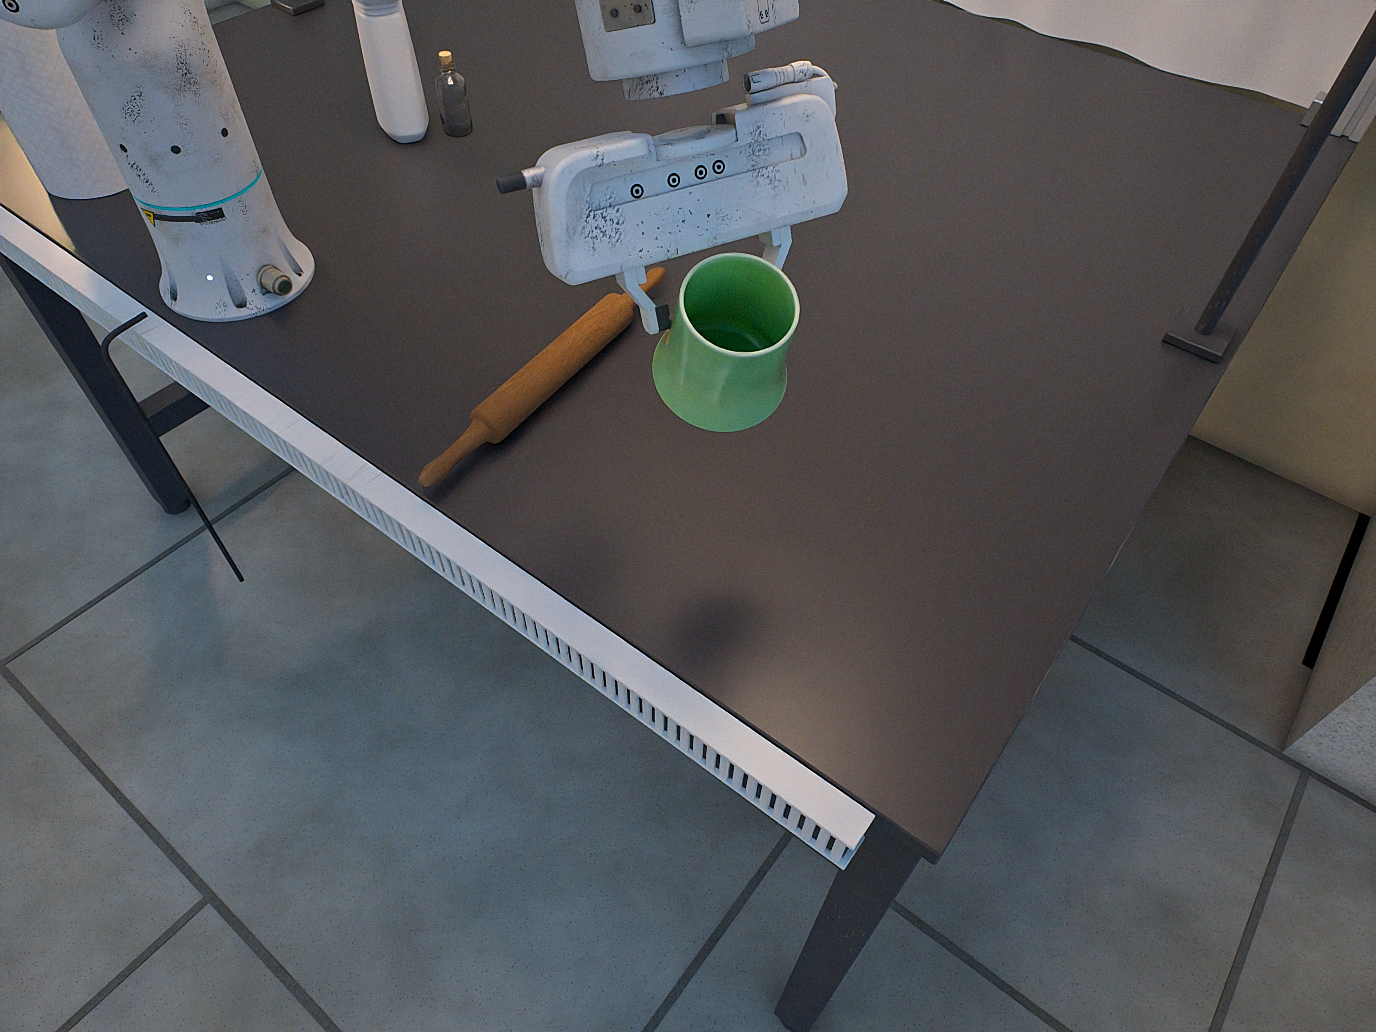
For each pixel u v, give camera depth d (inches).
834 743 26.07
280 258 37.66
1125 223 44.00
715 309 24.70
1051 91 52.76
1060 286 40.55
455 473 32.31
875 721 26.55
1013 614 29.12
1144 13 54.42
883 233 42.84
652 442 33.58
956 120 50.17
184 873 51.41
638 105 50.21
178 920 49.81
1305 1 49.59
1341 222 60.59
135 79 30.42
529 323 37.80
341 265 39.99
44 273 40.44
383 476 32.28
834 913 32.67
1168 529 70.00
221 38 54.03
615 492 31.95
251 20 55.74
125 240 40.72
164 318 37.45
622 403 34.87
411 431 33.58
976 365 36.92
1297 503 72.13
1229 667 62.20
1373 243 60.18
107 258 39.82
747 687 27.15
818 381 36.01
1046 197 45.31
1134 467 33.48
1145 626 64.17
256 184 35.54
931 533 31.18
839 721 26.52
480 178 44.91
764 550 30.49
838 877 30.37
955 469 33.15
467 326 37.56
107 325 39.33
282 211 42.55
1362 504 71.23
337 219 42.26
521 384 33.23
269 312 37.77
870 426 34.46
